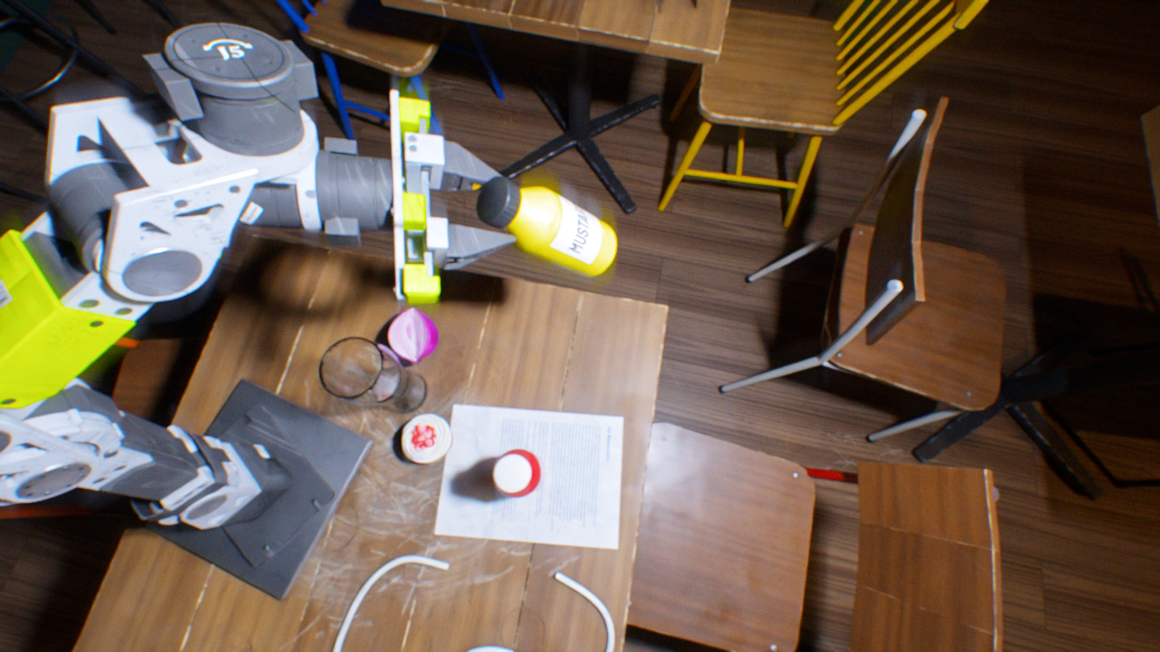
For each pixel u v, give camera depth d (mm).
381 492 628
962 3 864
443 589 594
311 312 704
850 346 999
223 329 697
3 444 266
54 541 1301
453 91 1760
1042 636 1230
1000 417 1399
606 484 630
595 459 640
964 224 1591
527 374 676
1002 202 1617
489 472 635
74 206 240
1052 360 1401
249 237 1580
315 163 299
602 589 594
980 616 556
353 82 1774
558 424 654
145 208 226
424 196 321
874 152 1678
